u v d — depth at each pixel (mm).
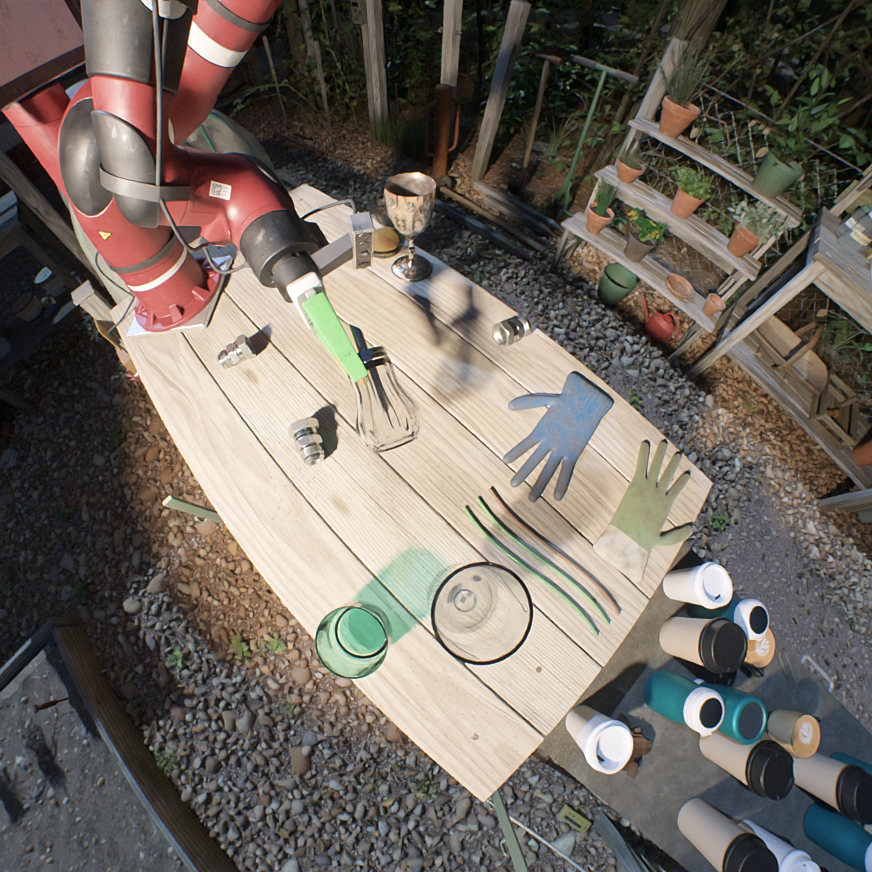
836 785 299
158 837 663
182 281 531
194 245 723
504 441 493
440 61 2285
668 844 367
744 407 1393
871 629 951
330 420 503
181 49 178
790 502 1189
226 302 598
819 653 931
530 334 567
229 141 2430
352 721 937
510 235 1759
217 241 337
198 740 878
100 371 1436
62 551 1098
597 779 425
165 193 237
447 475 473
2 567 1043
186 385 527
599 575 420
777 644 493
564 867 726
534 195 1970
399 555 433
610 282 1452
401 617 403
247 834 749
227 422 501
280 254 323
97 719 775
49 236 1175
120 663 954
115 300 1650
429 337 560
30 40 197
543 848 750
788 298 860
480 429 499
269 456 481
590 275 1695
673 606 538
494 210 1888
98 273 1088
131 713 874
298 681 969
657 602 543
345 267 626
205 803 790
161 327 549
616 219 1814
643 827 384
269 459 479
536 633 394
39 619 981
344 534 442
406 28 2119
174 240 479
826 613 992
